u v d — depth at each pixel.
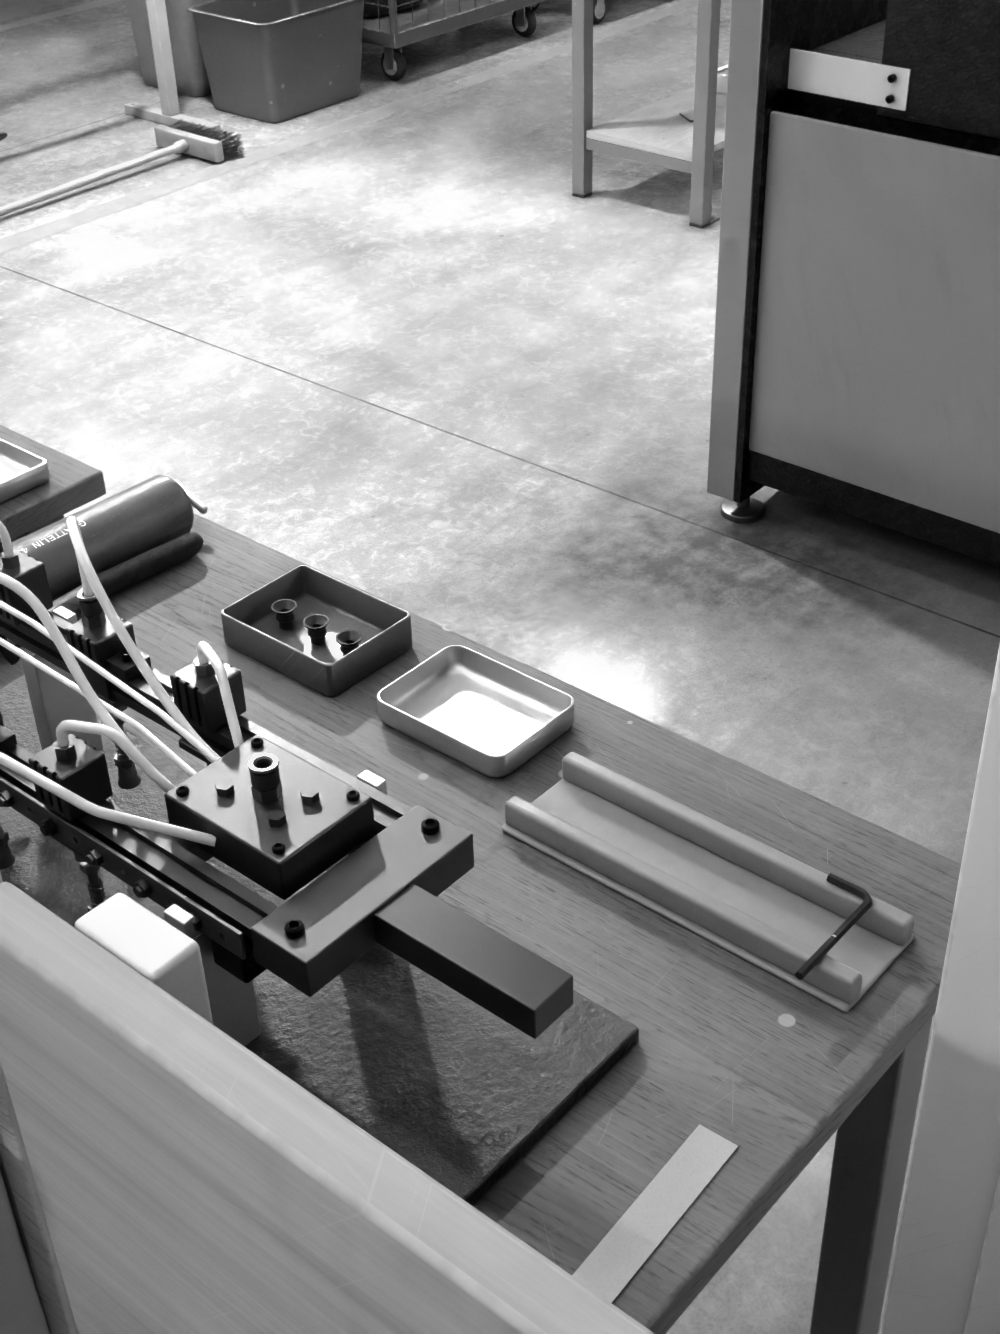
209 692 0.955
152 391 3.520
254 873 0.862
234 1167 0.358
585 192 4.432
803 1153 0.882
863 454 2.742
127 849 0.888
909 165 2.454
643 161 4.262
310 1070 0.913
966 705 2.536
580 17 4.179
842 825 1.089
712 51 3.991
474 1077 0.906
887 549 2.918
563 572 2.881
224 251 4.181
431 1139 0.872
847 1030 0.943
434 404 3.436
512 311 3.824
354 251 4.159
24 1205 0.530
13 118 5.160
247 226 4.324
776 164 2.600
